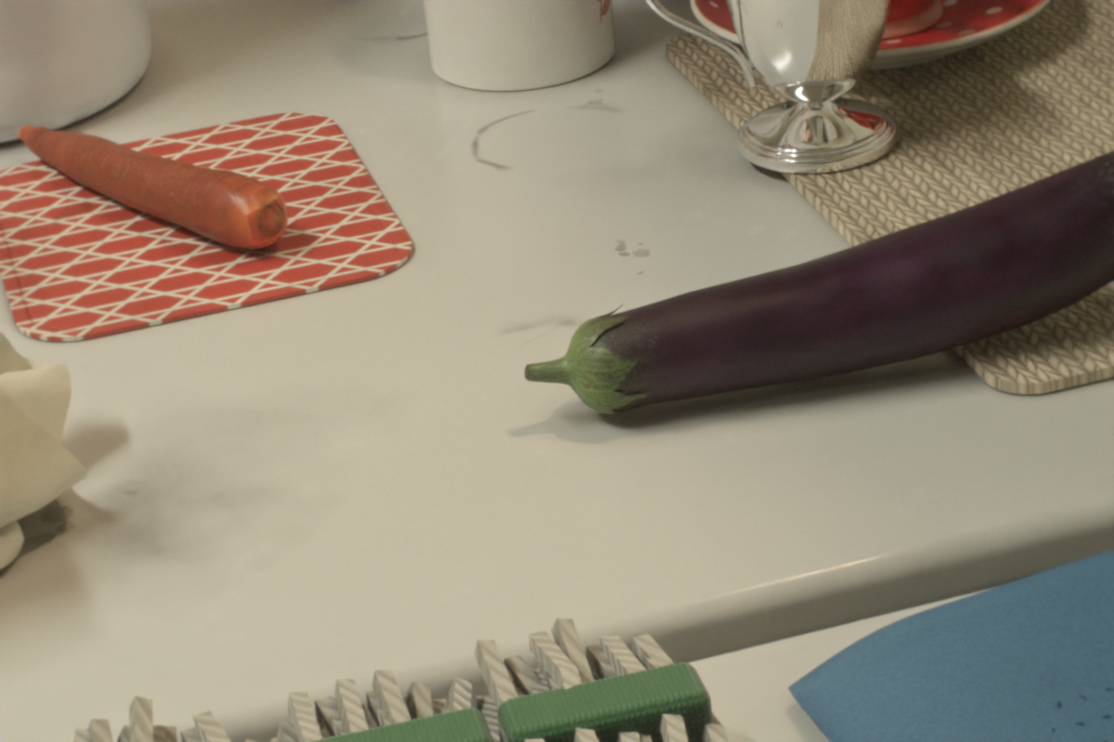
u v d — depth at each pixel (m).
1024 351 0.958
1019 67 1.181
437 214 1.115
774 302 0.937
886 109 1.155
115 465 0.956
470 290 1.052
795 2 1.069
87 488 0.944
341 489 0.928
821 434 0.931
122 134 1.221
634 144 1.159
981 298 0.937
